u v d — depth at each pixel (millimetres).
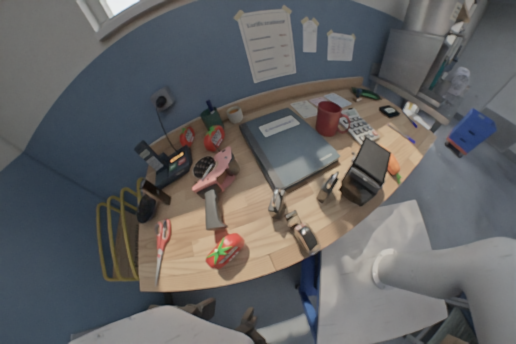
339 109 361
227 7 240
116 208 609
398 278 136
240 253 255
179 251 266
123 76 256
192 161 440
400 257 164
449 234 435
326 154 345
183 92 420
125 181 562
